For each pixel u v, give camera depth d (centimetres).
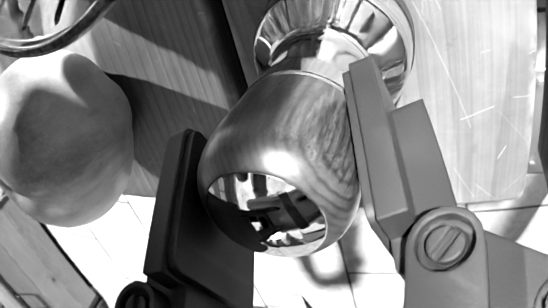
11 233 170.6
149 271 7.3
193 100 18.8
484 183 17.1
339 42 11.6
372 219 6.4
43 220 15.7
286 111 8.3
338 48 11.4
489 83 14.8
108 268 198.3
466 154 16.6
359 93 8.2
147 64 18.5
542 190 104.2
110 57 18.9
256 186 7.6
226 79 17.9
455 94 15.4
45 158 13.7
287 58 10.8
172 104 19.3
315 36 11.7
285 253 8.3
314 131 8.0
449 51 14.6
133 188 23.7
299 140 7.7
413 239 5.8
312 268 146.1
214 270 8.5
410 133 8.0
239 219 7.9
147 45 17.9
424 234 6.0
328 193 7.6
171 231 8.0
